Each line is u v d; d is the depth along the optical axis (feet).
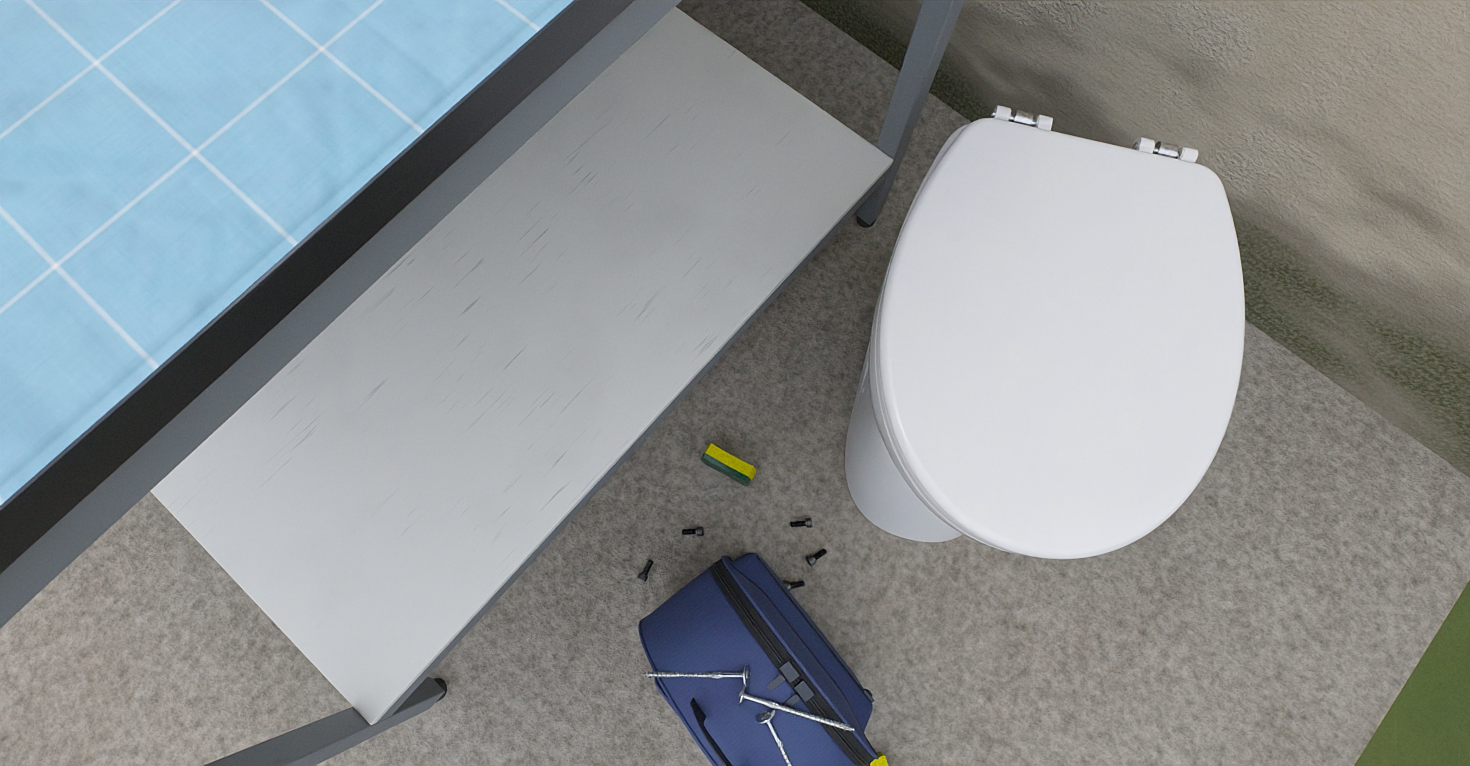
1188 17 2.831
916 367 2.110
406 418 2.958
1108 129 3.529
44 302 0.791
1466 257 2.793
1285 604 3.461
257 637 3.446
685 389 3.053
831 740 2.247
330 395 2.986
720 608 2.421
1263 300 3.669
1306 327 3.608
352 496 2.872
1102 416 2.067
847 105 4.230
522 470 2.897
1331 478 3.624
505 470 2.898
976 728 3.321
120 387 0.764
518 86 0.925
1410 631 3.425
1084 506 2.005
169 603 3.491
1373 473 3.629
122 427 0.786
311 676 3.397
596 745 3.311
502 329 3.060
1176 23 2.883
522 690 3.377
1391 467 3.637
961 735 3.314
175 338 0.779
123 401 0.765
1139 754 3.287
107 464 0.805
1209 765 3.273
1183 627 3.435
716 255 3.146
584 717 3.344
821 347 3.827
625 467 3.661
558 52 0.941
